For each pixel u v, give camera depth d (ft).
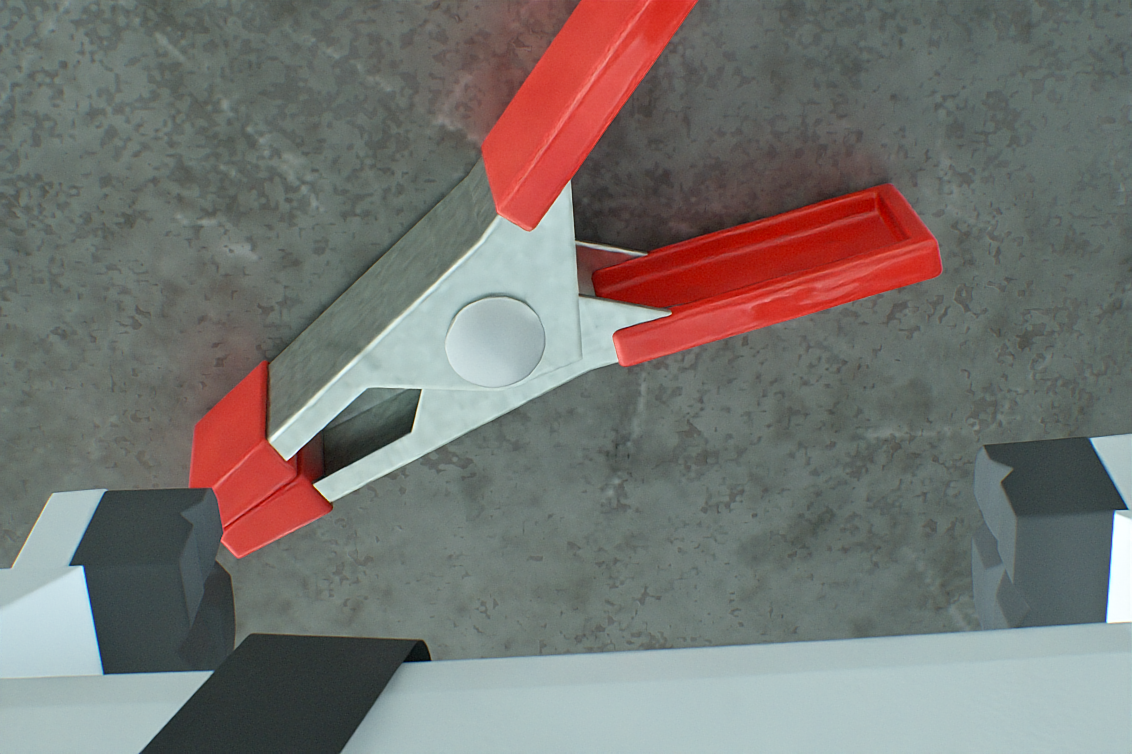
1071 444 0.547
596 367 0.833
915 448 0.954
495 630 0.976
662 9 0.756
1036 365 0.941
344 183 0.860
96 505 0.548
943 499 0.970
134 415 0.900
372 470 0.842
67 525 0.536
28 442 0.900
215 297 0.878
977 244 0.908
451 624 0.971
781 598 0.986
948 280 0.914
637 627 0.984
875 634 1.003
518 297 0.808
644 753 0.366
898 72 0.864
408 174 0.861
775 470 0.951
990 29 0.860
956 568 0.990
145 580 0.517
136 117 0.835
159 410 0.900
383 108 0.846
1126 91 0.880
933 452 0.957
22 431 0.897
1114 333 0.938
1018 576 0.516
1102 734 0.360
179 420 0.904
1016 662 0.385
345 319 0.851
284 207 0.862
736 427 0.938
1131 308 0.932
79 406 0.895
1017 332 0.931
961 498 0.971
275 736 0.361
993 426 0.954
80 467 0.909
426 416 0.833
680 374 0.921
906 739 0.364
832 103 0.868
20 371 0.883
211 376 0.895
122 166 0.845
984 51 0.864
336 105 0.843
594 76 0.766
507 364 0.812
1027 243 0.910
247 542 0.848
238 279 0.875
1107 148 0.892
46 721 0.386
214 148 0.846
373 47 0.833
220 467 0.836
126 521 0.537
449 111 0.850
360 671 0.394
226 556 0.939
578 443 0.932
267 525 0.845
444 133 0.854
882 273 0.827
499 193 0.794
